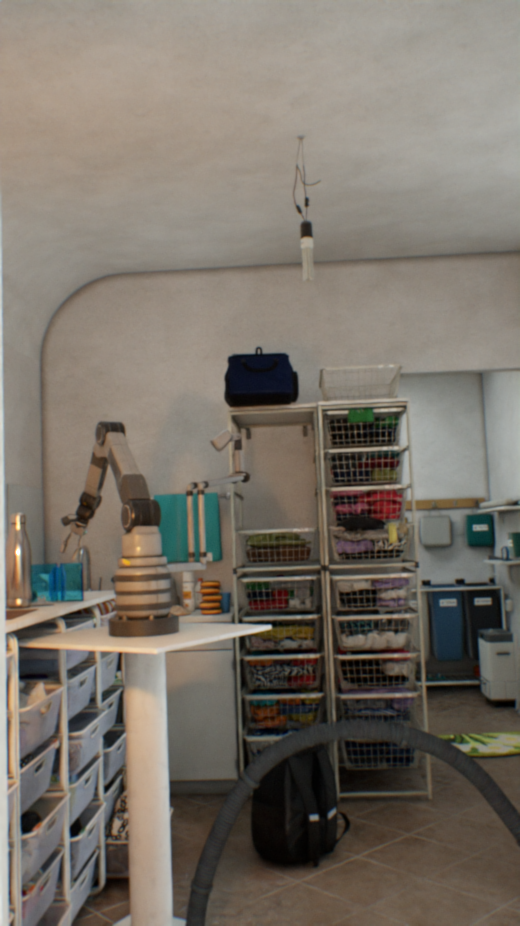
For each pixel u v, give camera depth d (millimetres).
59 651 2548
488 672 5791
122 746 3208
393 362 4691
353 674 3984
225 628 2465
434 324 4697
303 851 3153
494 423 6485
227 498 4668
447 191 3473
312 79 2330
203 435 4714
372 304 4727
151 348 4776
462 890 2858
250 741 3987
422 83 2389
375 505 4010
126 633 2335
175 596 4447
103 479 2795
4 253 3780
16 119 2515
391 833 3427
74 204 3417
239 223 3833
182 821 3675
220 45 2105
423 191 3458
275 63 2220
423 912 2704
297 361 4722
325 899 2830
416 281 4725
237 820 3660
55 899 2482
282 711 4006
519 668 5571
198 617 4066
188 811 3808
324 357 4715
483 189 3468
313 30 2050
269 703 4004
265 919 2699
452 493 6785
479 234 4260
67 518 2771
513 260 4705
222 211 3621
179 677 4057
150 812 2327
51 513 4723
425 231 4145
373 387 4685
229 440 2849
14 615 2343
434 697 6196
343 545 3921
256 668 4001
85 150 2804
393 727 1345
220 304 4776
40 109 2450
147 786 2333
